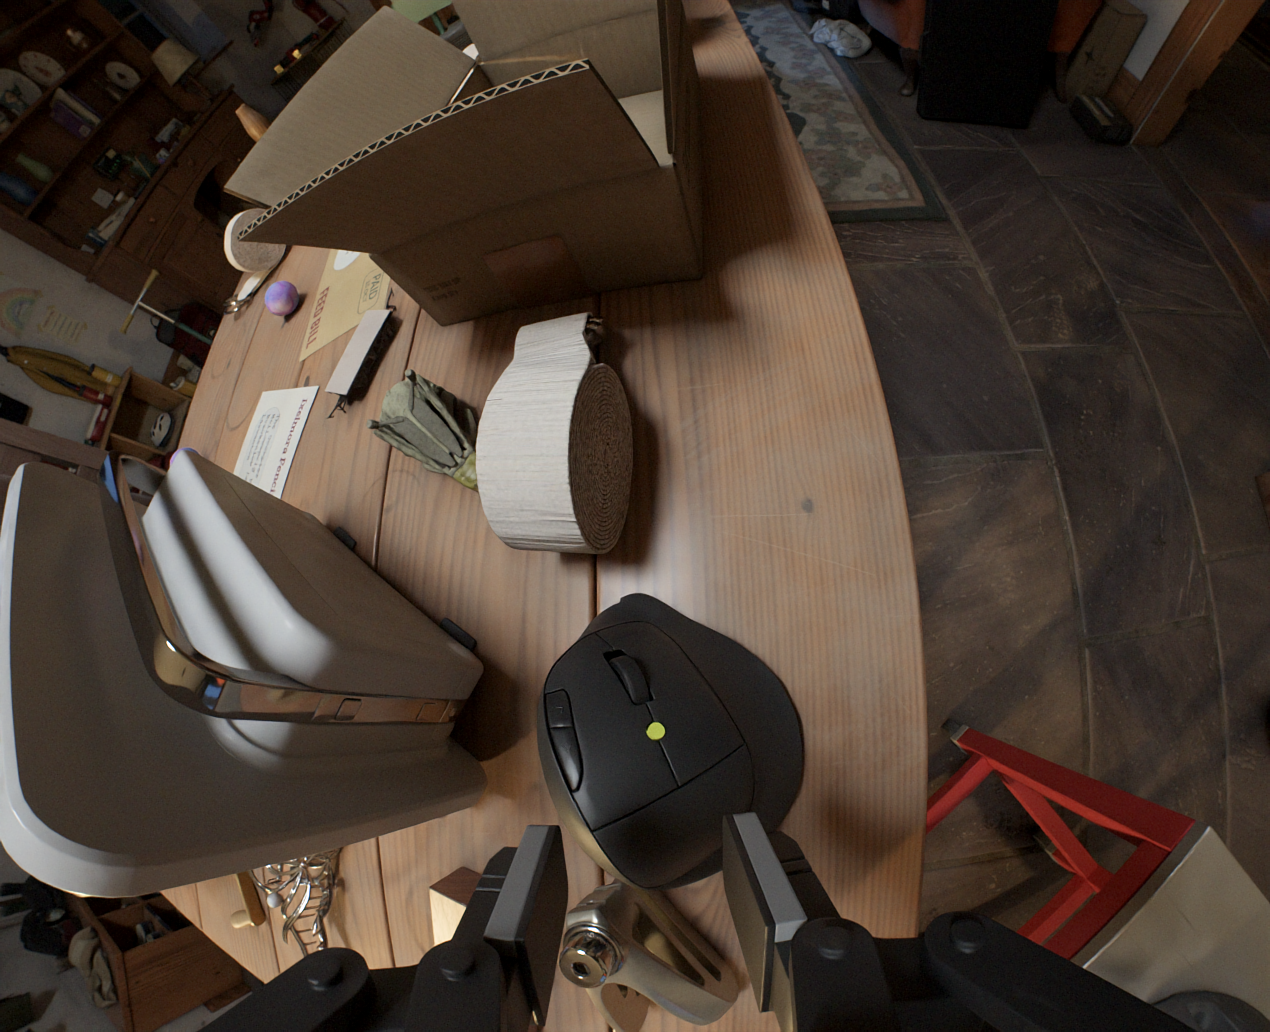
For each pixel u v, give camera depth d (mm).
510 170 142
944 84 930
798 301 212
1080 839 604
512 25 225
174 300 1696
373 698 133
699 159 236
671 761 127
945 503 847
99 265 1276
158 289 1581
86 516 116
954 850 684
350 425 280
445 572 230
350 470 270
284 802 91
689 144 197
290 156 162
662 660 157
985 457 842
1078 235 860
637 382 224
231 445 336
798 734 163
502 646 212
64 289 1230
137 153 1397
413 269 218
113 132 1235
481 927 57
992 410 854
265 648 104
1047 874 606
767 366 208
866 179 1057
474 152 121
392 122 205
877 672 167
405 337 285
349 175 112
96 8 887
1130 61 702
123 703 72
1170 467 691
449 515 237
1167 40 558
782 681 177
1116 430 752
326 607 130
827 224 218
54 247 1090
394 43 199
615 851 112
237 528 130
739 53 285
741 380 210
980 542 810
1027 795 521
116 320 1540
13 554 70
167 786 65
